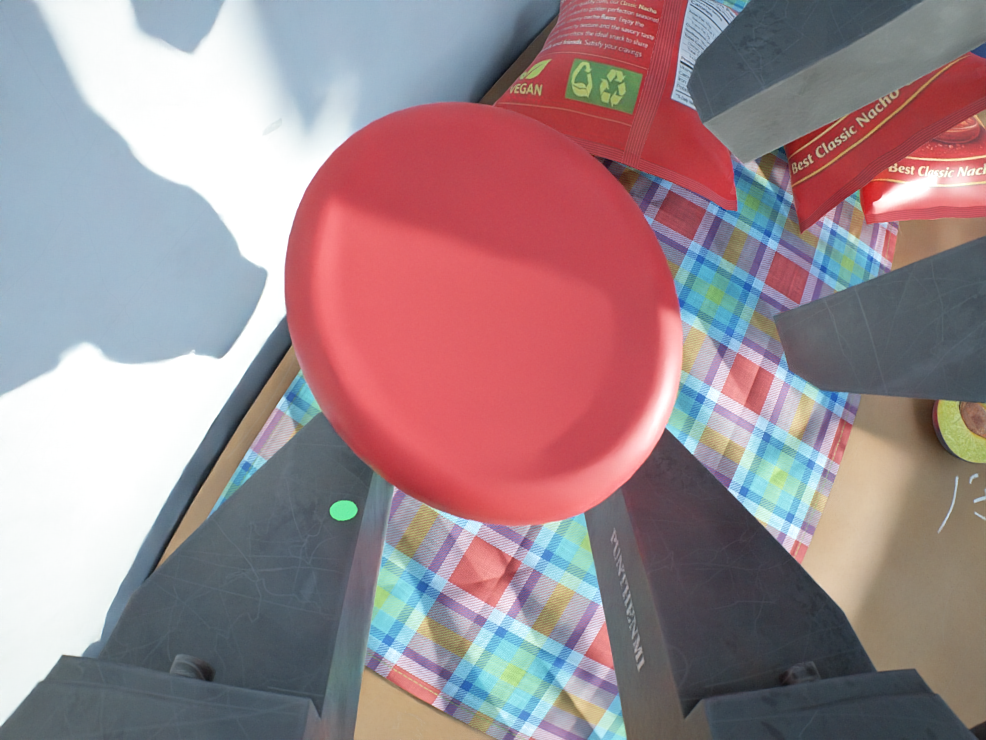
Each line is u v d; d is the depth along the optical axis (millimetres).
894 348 70
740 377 264
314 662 61
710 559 81
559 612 231
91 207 132
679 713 58
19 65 95
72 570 191
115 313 163
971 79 176
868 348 73
